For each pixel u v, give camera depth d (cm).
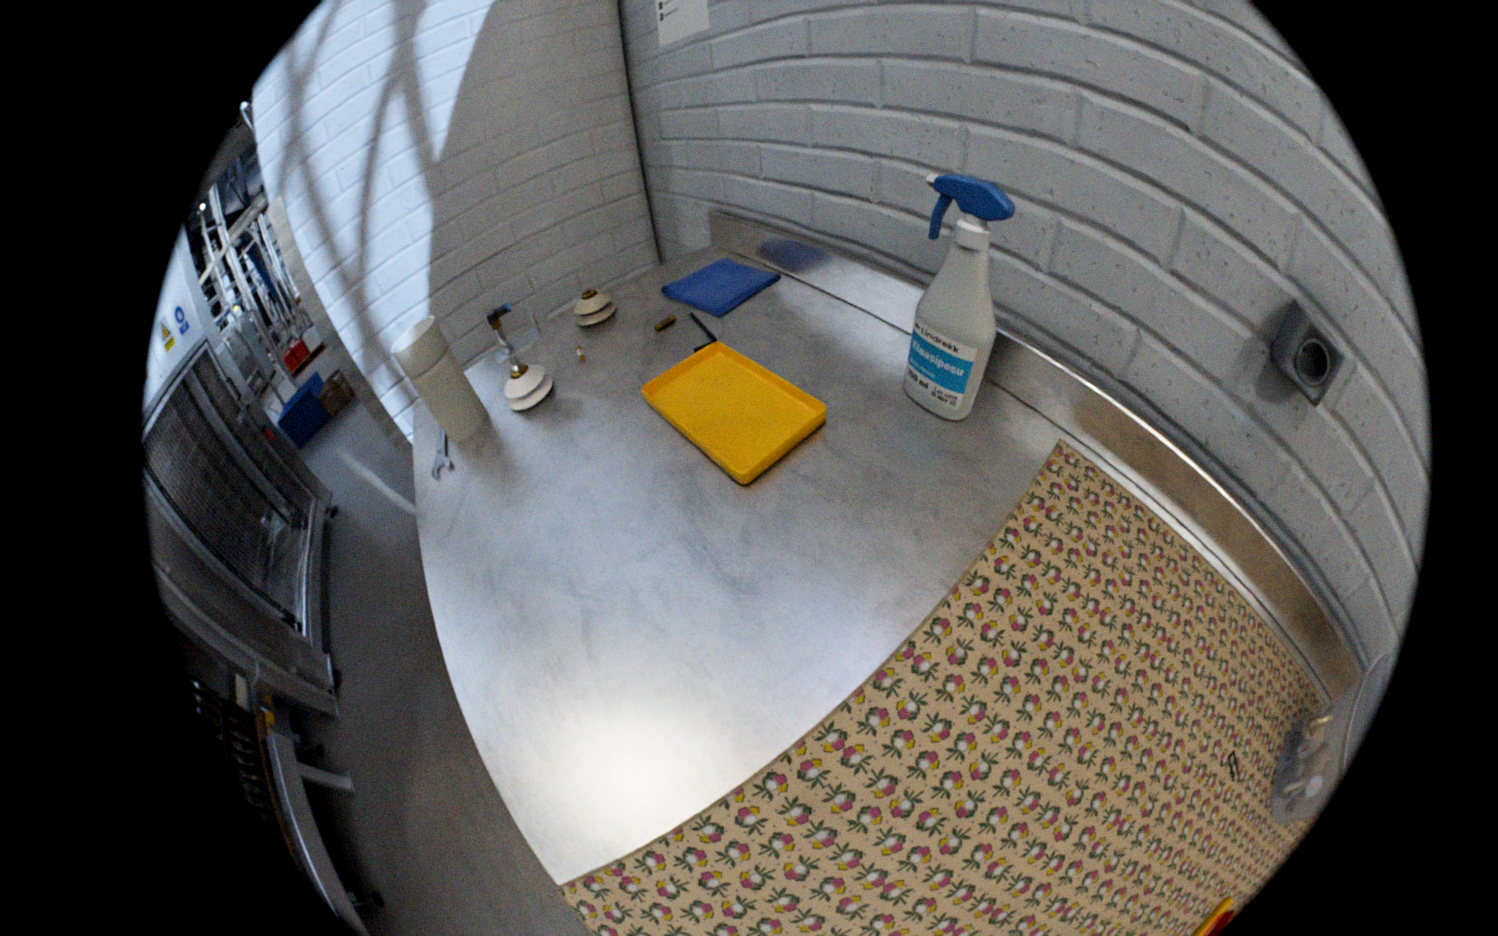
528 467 45.2
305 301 41.4
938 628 31.6
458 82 42.4
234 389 57.6
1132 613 29.1
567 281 98.6
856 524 38.9
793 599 34.4
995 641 30.1
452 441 49.3
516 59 48.2
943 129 36.8
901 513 39.4
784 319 62.2
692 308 66.3
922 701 27.6
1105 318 35.5
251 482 73.7
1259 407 22.1
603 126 76.6
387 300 61.8
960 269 35.4
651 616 33.5
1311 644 14.6
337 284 47.8
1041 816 19.0
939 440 45.2
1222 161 13.9
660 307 67.5
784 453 44.3
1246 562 26.1
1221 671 21.5
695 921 15.4
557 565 36.7
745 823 21.8
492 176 65.6
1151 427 34.5
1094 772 20.2
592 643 31.6
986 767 23.1
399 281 62.1
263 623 47.3
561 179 79.2
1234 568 28.0
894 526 38.5
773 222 70.5
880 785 23.4
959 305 37.3
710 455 43.9
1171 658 24.8
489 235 74.6
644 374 55.3
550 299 98.0
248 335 277.8
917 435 45.8
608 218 95.6
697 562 37.0
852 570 35.9
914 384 47.7
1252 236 15.4
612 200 92.9
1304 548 18.3
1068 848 16.0
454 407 45.8
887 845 19.9
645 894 16.7
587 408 51.5
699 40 50.1
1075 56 19.0
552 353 61.3
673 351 58.3
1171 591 29.5
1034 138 29.5
